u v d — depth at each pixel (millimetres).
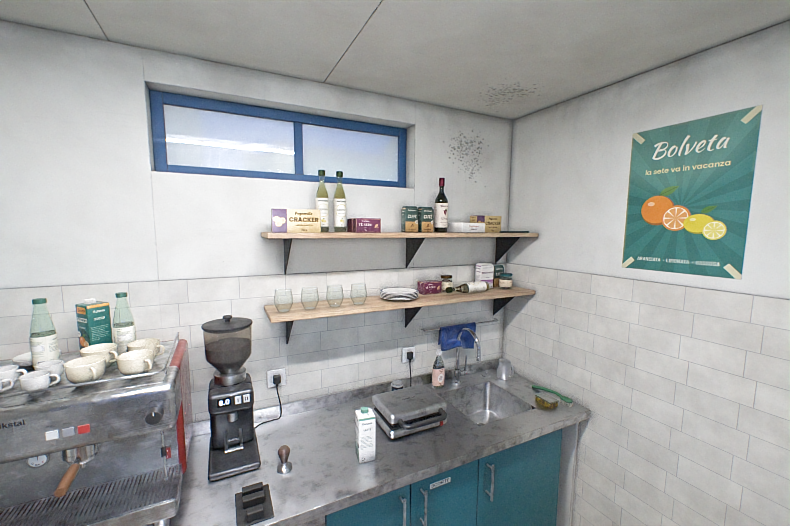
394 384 1816
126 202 1357
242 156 1628
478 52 1345
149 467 1141
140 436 1120
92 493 1045
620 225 1622
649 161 1500
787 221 1143
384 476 1303
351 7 1076
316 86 1630
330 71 1519
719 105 1284
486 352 2280
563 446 1924
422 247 1983
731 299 1272
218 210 1502
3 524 935
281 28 1193
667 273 1459
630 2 1041
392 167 1976
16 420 870
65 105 1249
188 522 1094
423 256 1992
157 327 1442
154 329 1438
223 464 1310
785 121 1137
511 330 2260
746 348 1241
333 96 1670
